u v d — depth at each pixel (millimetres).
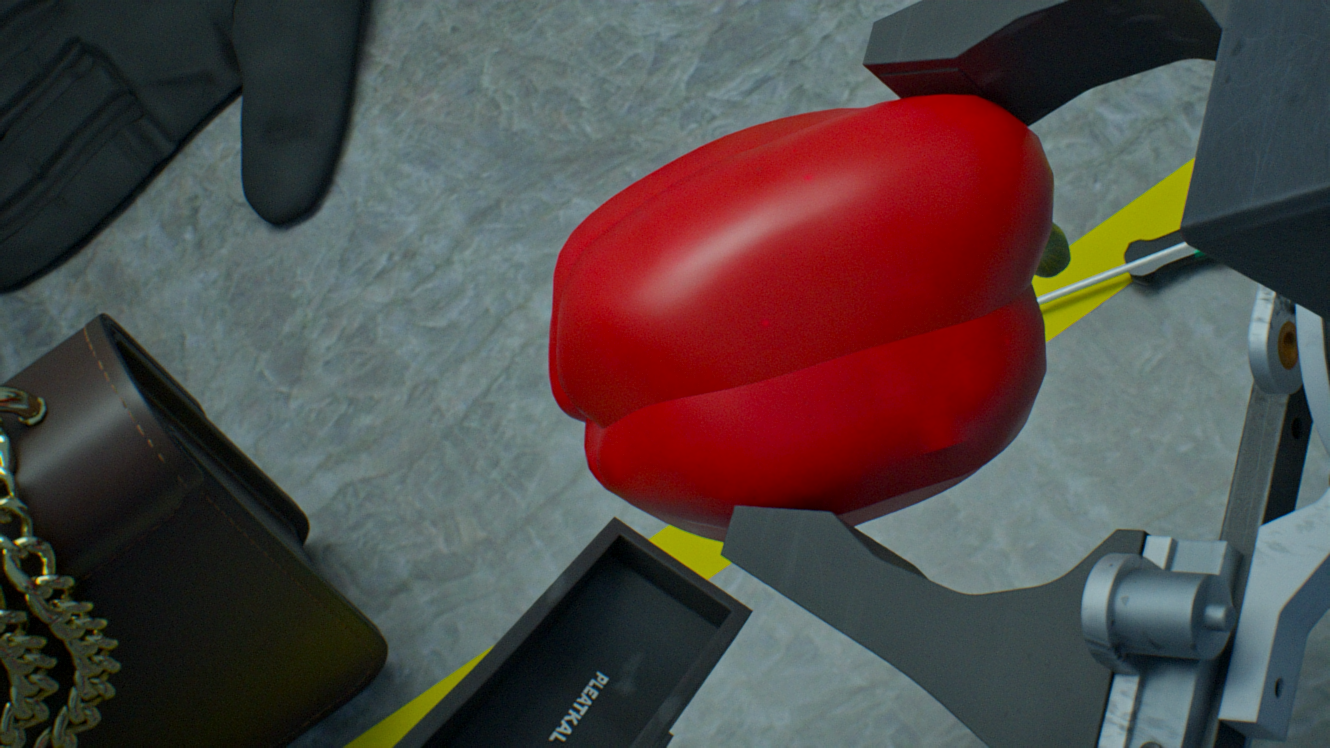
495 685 334
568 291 416
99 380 499
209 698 567
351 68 697
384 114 696
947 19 425
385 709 605
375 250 673
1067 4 412
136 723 555
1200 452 599
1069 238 636
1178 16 408
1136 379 612
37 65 721
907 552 601
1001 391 411
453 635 612
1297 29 273
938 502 606
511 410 641
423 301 662
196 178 697
